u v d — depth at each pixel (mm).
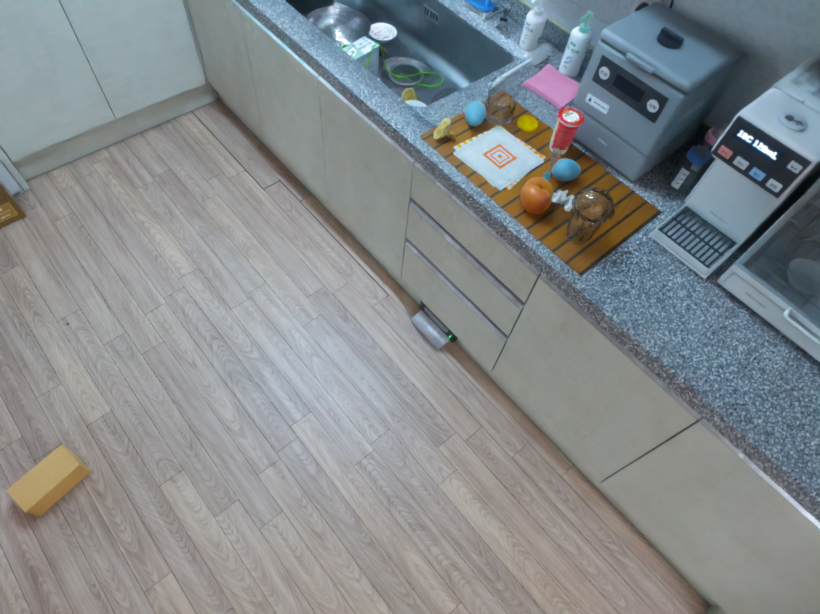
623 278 1296
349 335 2119
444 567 1719
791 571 1253
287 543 1720
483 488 1855
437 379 2051
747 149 1062
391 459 1882
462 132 1515
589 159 1498
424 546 1746
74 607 1587
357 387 2010
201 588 1637
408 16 2009
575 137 1514
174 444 1851
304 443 1888
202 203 2401
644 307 1257
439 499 1825
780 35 1270
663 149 1413
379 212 1910
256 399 1956
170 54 2367
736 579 1438
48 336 2020
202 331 2079
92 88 2247
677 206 1433
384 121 1526
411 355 2095
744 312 1272
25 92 2089
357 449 1891
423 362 2083
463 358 2105
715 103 1440
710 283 1309
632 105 1324
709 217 1361
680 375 1172
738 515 1292
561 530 1804
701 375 1176
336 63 1632
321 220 2403
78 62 2141
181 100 2620
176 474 1801
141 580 1636
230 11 1965
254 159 2562
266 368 2021
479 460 1904
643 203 1427
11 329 2023
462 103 1581
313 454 1870
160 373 1979
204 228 2331
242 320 2117
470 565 1727
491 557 1744
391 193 1766
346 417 1947
